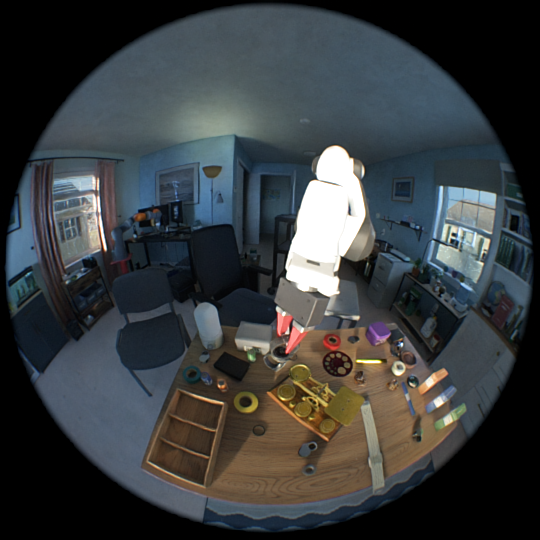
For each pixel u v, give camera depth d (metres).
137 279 0.873
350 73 0.433
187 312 1.708
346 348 0.507
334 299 0.789
